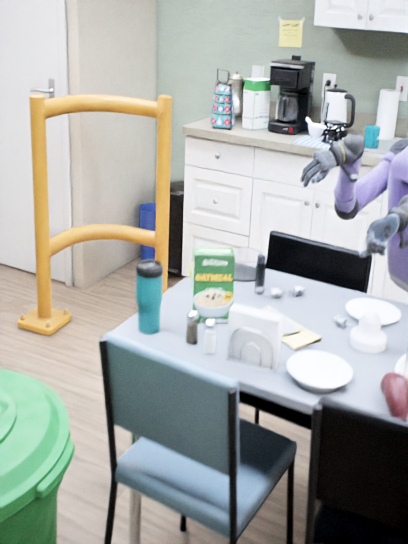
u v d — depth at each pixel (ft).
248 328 5.935
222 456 5.424
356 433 4.913
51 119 13.149
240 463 6.310
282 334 6.537
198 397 5.335
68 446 5.041
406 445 4.773
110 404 5.930
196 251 6.570
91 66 12.917
